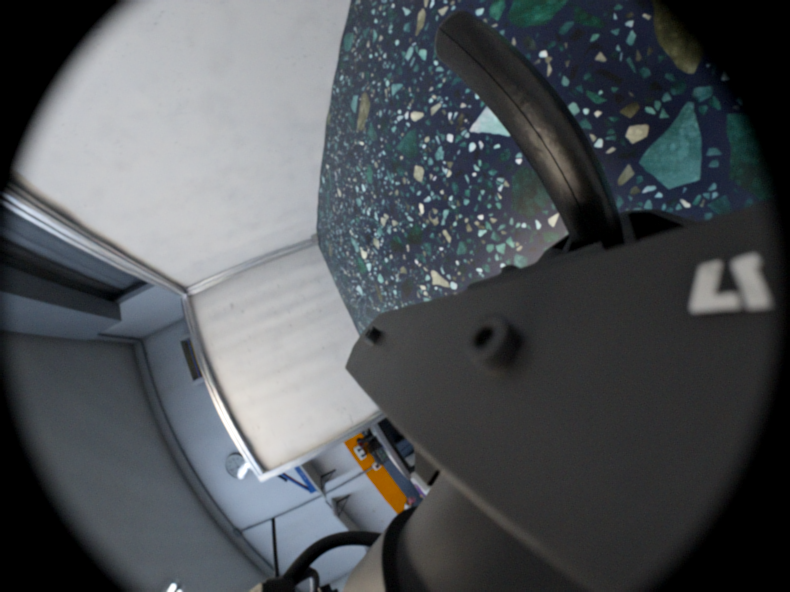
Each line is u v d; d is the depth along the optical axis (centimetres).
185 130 27.4
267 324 100.8
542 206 17.5
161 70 13.4
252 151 46.2
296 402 95.2
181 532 55.3
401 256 46.6
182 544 48.7
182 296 80.8
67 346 43.2
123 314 77.0
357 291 86.5
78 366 47.8
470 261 30.1
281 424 88.7
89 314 40.5
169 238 51.5
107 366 72.4
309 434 91.9
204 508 89.7
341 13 20.6
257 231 84.3
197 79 19.6
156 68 12.5
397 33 18.0
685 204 6.0
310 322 109.8
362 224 57.4
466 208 26.6
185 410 116.8
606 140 9.3
